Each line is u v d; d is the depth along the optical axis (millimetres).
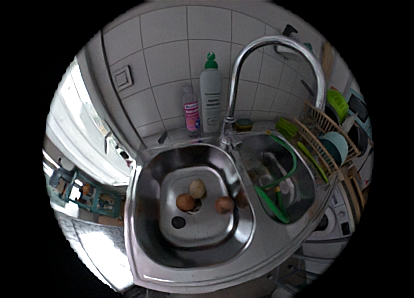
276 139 374
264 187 348
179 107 322
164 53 146
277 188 334
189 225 273
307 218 127
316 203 145
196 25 84
